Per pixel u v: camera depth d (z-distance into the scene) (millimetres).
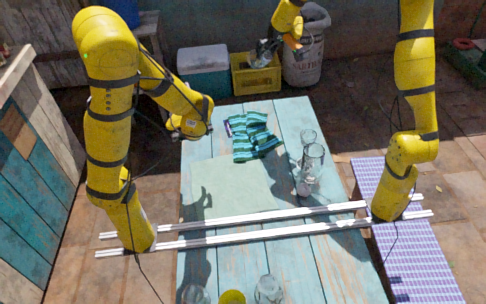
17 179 1614
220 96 2794
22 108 1718
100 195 806
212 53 2632
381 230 1387
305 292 950
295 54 1128
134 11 2273
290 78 2766
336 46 3035
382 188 990
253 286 971
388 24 2928
